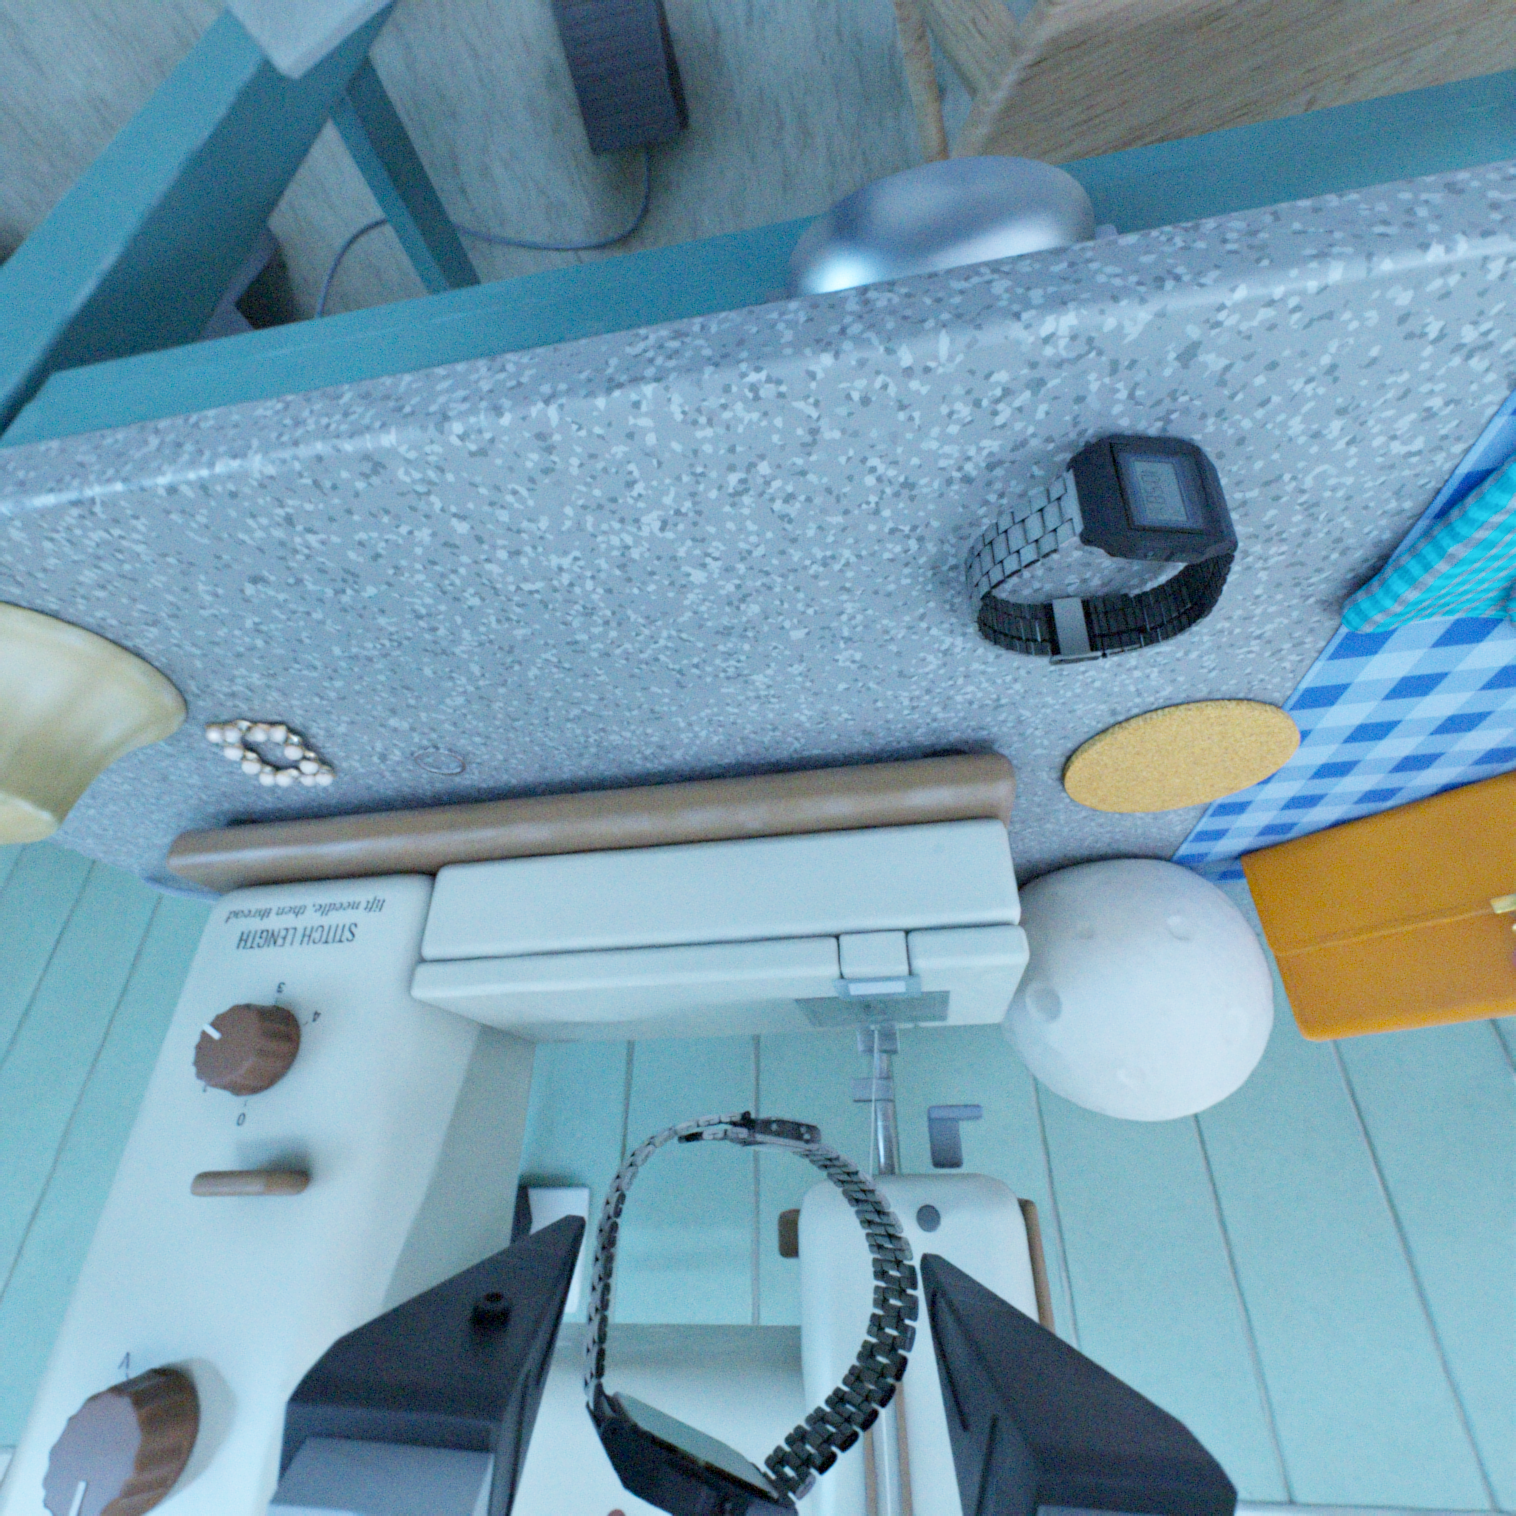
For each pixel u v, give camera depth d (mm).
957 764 295
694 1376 246
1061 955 385
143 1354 260
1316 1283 454
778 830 311
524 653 252
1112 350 163
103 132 735
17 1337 575
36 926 761
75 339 322
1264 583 227
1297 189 217
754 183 777
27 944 752
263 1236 271
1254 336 161
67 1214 613
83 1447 233
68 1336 267
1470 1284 442
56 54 685
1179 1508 97
